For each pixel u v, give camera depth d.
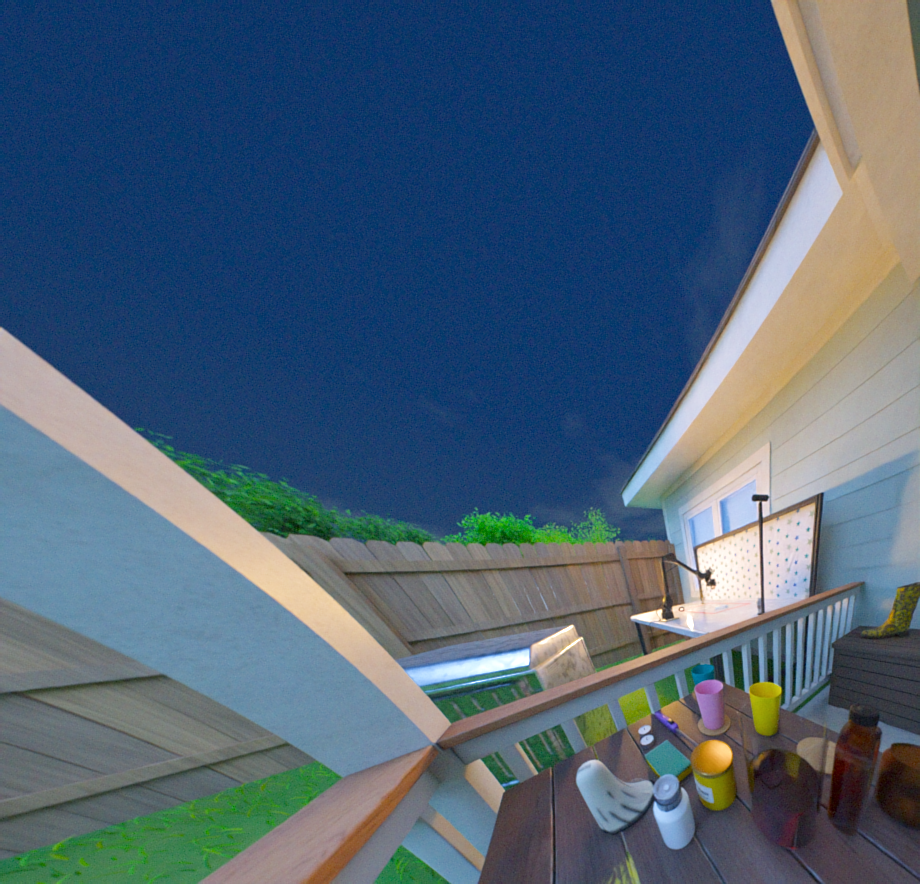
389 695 0.394
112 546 0.289
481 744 0.494
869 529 1.542
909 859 0.300
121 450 0.305
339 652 0.357
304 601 0.354
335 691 0.364
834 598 1.456
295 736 0.358
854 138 0.963
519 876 0.351
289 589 0.347
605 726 1.468
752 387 1.722
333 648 0.354
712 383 1.660
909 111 0.826
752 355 1.499
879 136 0.838
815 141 1.060
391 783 0.346
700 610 2.237
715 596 2.972
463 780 0.473
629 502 3.347
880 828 0.332
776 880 0.295
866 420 1.407
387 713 0.394
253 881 0.256
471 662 0.855
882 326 1.288
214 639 0.317
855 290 1.325
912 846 0.311
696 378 1.751
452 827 0.440
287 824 0.316
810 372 1.546
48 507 0.278
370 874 0.309
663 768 0.460
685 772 0.455
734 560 2.448
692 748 0.538
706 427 2.035
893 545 1.477
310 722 0.361
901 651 1.211
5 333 0.303
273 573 0.343
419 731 0.420
